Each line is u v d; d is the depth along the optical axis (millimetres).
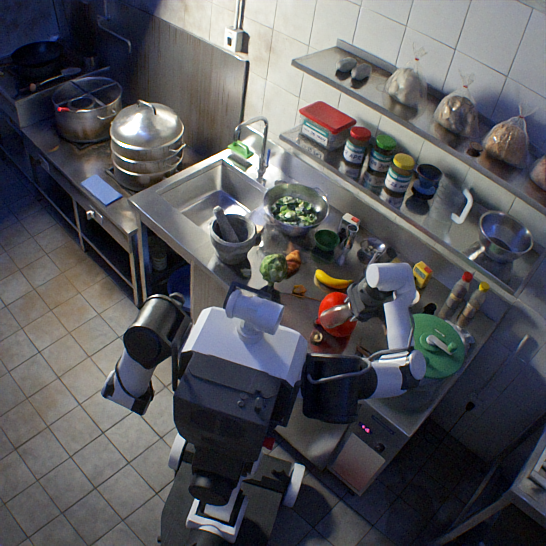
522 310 1883
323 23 1887
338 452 2068
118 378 1225
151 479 2205
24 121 2853
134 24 2700
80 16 3066
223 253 1942
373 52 1804
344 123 1899
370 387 1155
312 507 2212
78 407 2391
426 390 1728
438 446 2491
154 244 2919
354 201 2227
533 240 1703
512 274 1612
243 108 2460
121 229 2410
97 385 2491
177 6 2410
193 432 1117
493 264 1632
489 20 1434
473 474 2392
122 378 1217
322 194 2346
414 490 2313
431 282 2085
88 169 2660
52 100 2667
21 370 2473
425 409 1675
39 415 2326
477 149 1481
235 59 2297
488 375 2167
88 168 2666
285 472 2107
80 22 3101
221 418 1016
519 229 1672
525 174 1452
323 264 2076
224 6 2195
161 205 2194
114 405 2432
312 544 2089
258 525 1971
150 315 1132
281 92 2233
